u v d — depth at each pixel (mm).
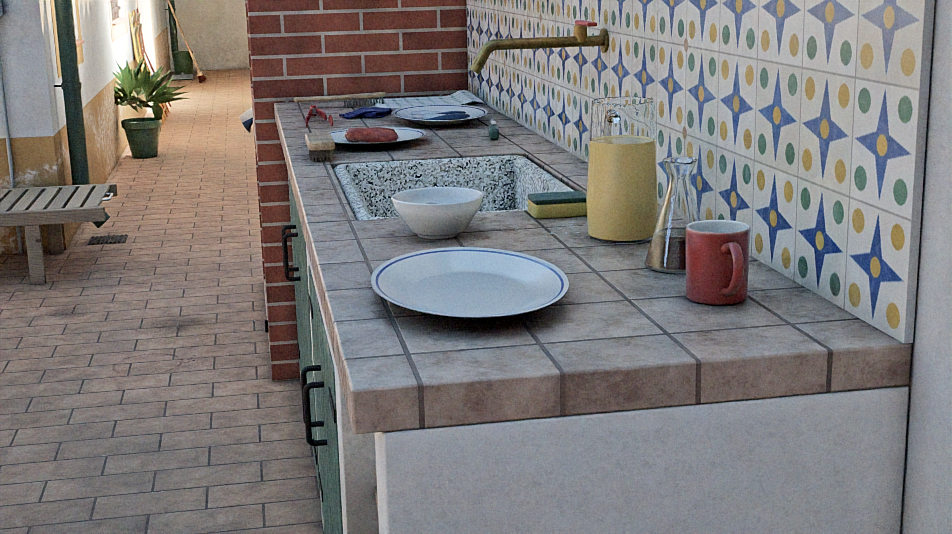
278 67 3837
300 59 3844
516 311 1491
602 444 1343
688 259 1556
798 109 1604
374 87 3904
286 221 3951
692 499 1378
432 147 2882
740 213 1817
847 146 1479
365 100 3698
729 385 1354
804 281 1620
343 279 1716
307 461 3414
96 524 3062
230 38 15749
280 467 3378
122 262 5739
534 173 2565
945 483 1341
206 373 4164
